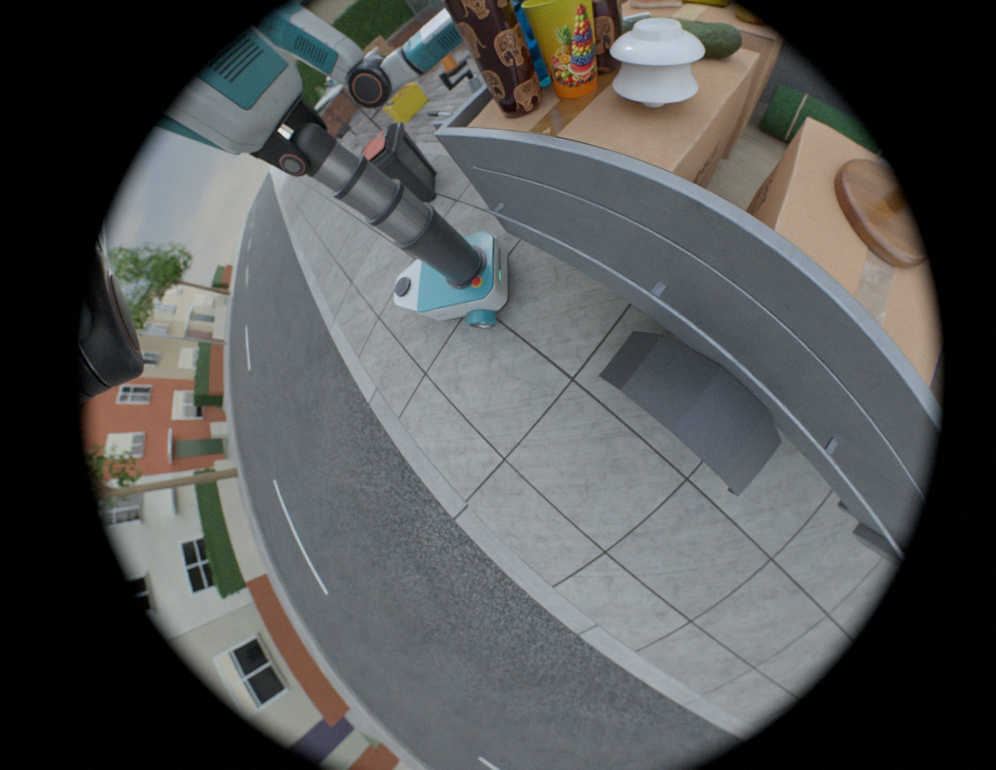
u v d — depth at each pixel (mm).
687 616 601
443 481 1107
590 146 182
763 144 289
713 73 124
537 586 879
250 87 110
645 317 801
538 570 887
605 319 862
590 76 167
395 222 495
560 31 114
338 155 303
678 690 510
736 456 333
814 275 101
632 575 731
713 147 196
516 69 161
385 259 1423
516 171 288
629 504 775
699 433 365
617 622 716
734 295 197
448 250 667
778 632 395
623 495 788
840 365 119
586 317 892
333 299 1698
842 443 165
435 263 694
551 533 882
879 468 110
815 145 103
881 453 100
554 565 862
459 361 1107
